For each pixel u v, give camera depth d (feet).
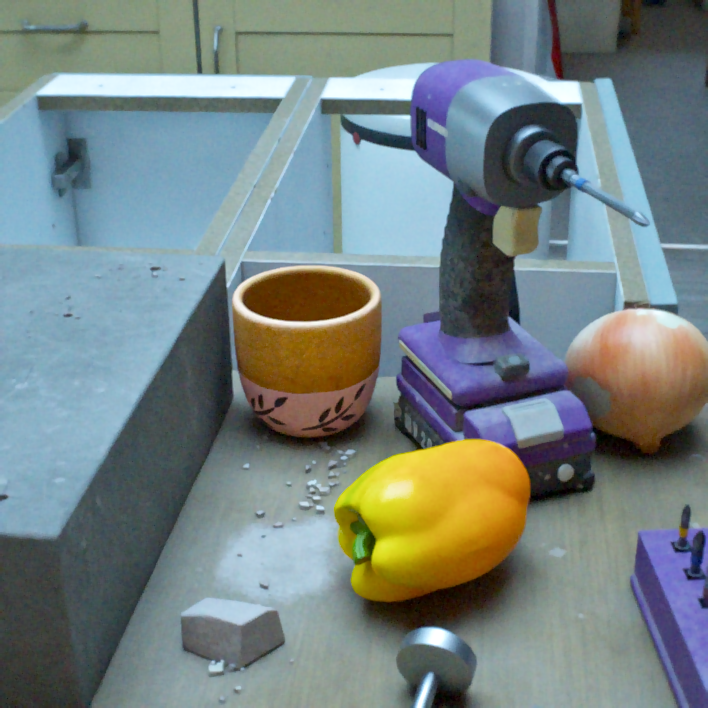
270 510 2.290
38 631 1.738
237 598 2.061
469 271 2.282
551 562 2.137
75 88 4.345
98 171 4.682
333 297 2.599
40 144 4.358
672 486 2.342
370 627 1.990
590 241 3.597
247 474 2.401
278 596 2.064
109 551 1.887
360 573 1.986
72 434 1.895
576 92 4.205
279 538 2.211
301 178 3.831
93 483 1.799
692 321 9.213
